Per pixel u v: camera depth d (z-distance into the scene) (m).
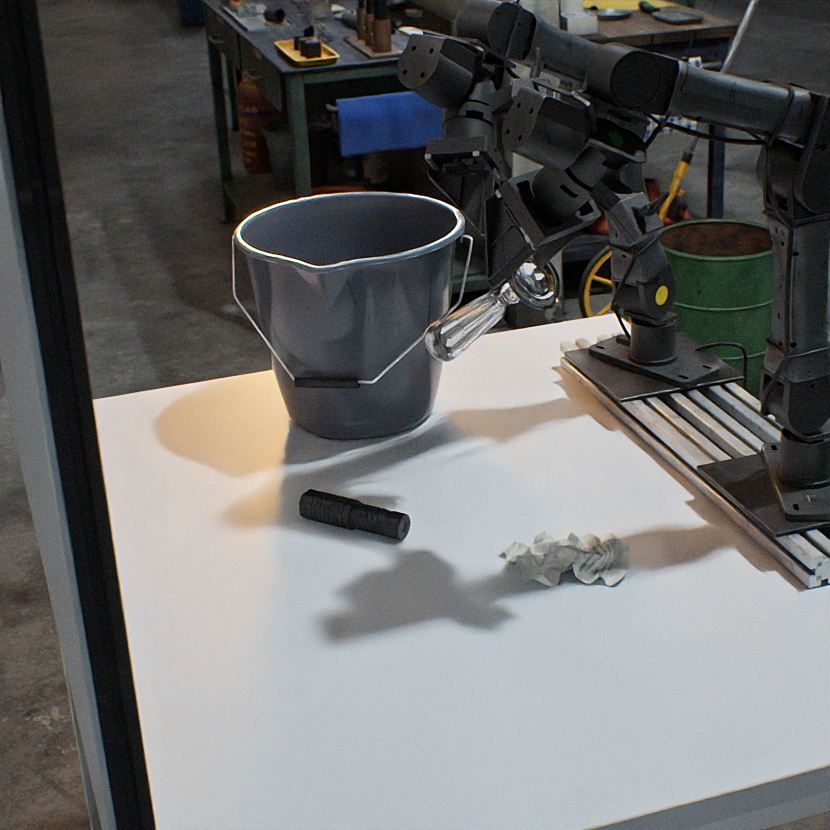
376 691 1.556
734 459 1.889
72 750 2.876
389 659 1.608
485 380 2.267
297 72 4.276
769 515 1.755
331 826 1.368
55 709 3.001
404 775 1.430
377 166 5.529
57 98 8.071
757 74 7.811
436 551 1.811
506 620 1.666
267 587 1.753
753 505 1.779
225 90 7.270
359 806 1.392
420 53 1.713
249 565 1.801
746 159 6.366
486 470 1.998
